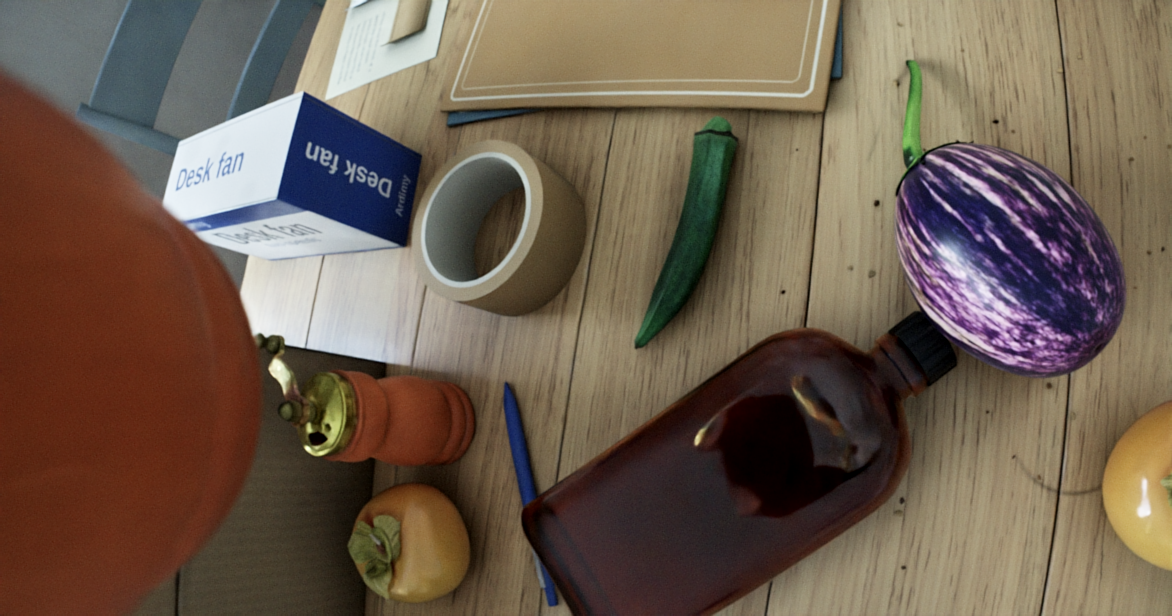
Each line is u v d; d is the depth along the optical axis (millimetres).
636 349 341
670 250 335
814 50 332
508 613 352
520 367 380
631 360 351
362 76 512
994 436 269
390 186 426
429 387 361
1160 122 258
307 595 353
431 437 349
